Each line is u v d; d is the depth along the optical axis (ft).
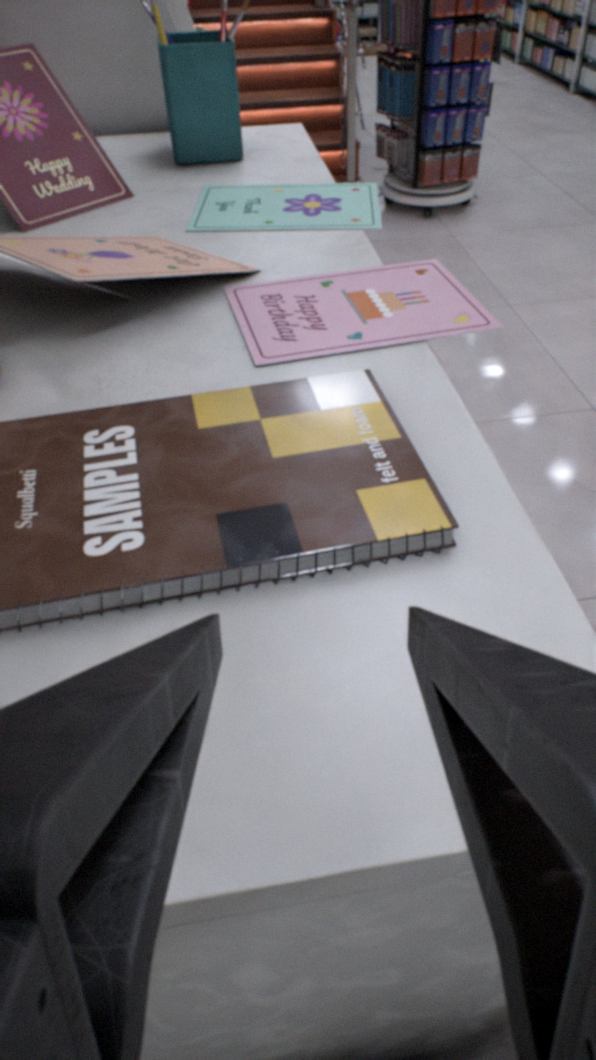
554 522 6.766
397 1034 1.205
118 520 1.102
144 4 2.429
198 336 1.622
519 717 0.284
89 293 1.799
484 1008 1.189
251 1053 1.135
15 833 0.222
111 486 1.163
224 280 1.840
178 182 2.424
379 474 1.172
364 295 1.745
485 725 0.328
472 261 11.220
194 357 1.553
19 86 2.217
